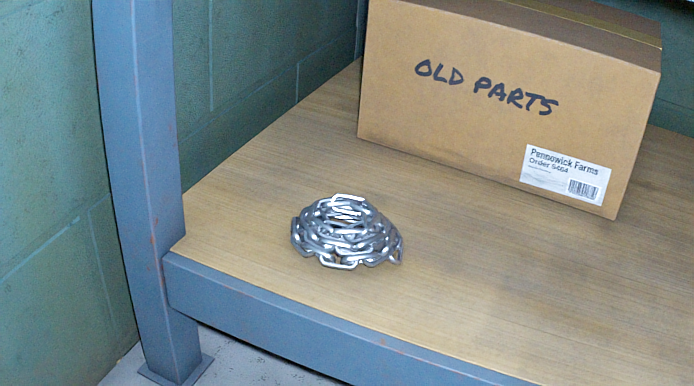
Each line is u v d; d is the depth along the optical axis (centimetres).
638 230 67.3
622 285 58.8
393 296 55.3
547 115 66.3
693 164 83.3
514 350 50.7
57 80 48.3
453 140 73.2
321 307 53.3
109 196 60.2
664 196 74.5
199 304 57.5
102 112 49.4
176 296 58.5
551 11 71.8
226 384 68.2
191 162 73.4
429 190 70.4
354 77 95.7
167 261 56.3
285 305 53.1
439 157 75.1
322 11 94.8
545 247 63.2
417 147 75.8
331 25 99.7
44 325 54.4
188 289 57.0
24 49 43.3
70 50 48.6
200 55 68.3
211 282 55.0
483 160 72.6
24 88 44.7
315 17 93.2
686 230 68.2
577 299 56.6
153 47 46.6
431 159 75.7
